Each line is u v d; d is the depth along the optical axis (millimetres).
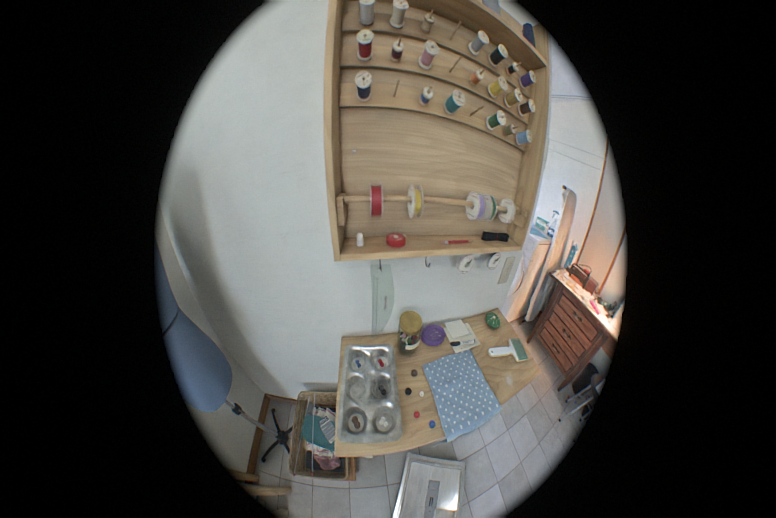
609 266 530
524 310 1476
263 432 585
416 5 158
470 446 652
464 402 346
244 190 278
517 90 216
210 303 384
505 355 448
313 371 639
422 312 553
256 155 255
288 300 439
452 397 363
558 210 1175
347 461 418
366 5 129
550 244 1066
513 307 1349
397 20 164
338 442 267
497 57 192
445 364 452
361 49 182
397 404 342
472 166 350
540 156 280
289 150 274
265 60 165
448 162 339
